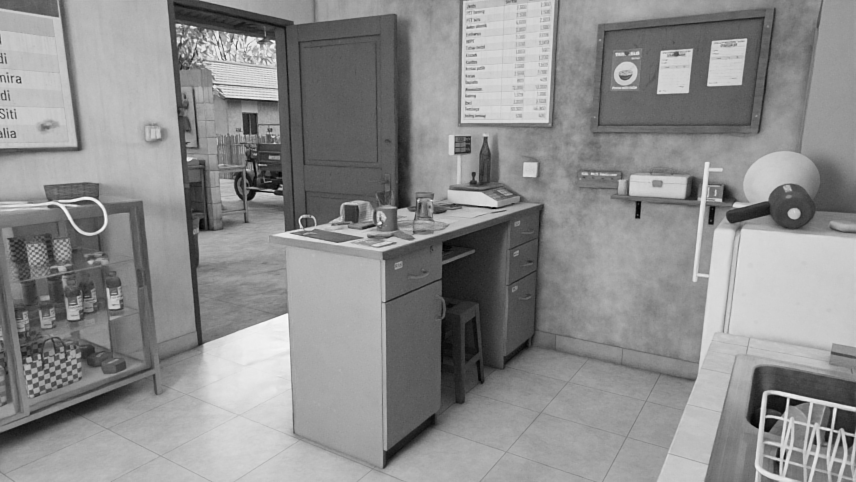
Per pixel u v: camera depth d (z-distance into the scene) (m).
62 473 2.239
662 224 3.035
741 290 1.534
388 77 3.493
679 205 2.974
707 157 2.866
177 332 3.400
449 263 3.269
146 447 2.419
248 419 2.650
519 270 3.201
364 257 2.092
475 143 3.544
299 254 2.310
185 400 2.832
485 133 3.495
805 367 1.261
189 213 3.372
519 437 2.505
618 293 3.227
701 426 1.013
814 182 1.686
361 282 2.157
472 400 2.842
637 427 2.596
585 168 3.203
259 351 3.451
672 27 2.837
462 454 2.373
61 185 2.685
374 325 2.160
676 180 2.784
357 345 2.226
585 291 3.329
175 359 3.329
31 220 2.334
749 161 2.772
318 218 3.994
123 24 2.926
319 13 4.021
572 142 3.217
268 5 3.690
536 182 3.374
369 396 2.239
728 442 0.958
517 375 3.132
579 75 3.132
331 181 3.868
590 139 3.160
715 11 2.739
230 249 6.317
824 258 1.422
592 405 2.799
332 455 2.362
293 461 2.319
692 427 1.009
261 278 5.113
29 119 2.606
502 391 2.941
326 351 2.325
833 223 1.496
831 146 1.848
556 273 3.406
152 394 2.895
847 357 1.262
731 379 1.195
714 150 2.844
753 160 2.762
